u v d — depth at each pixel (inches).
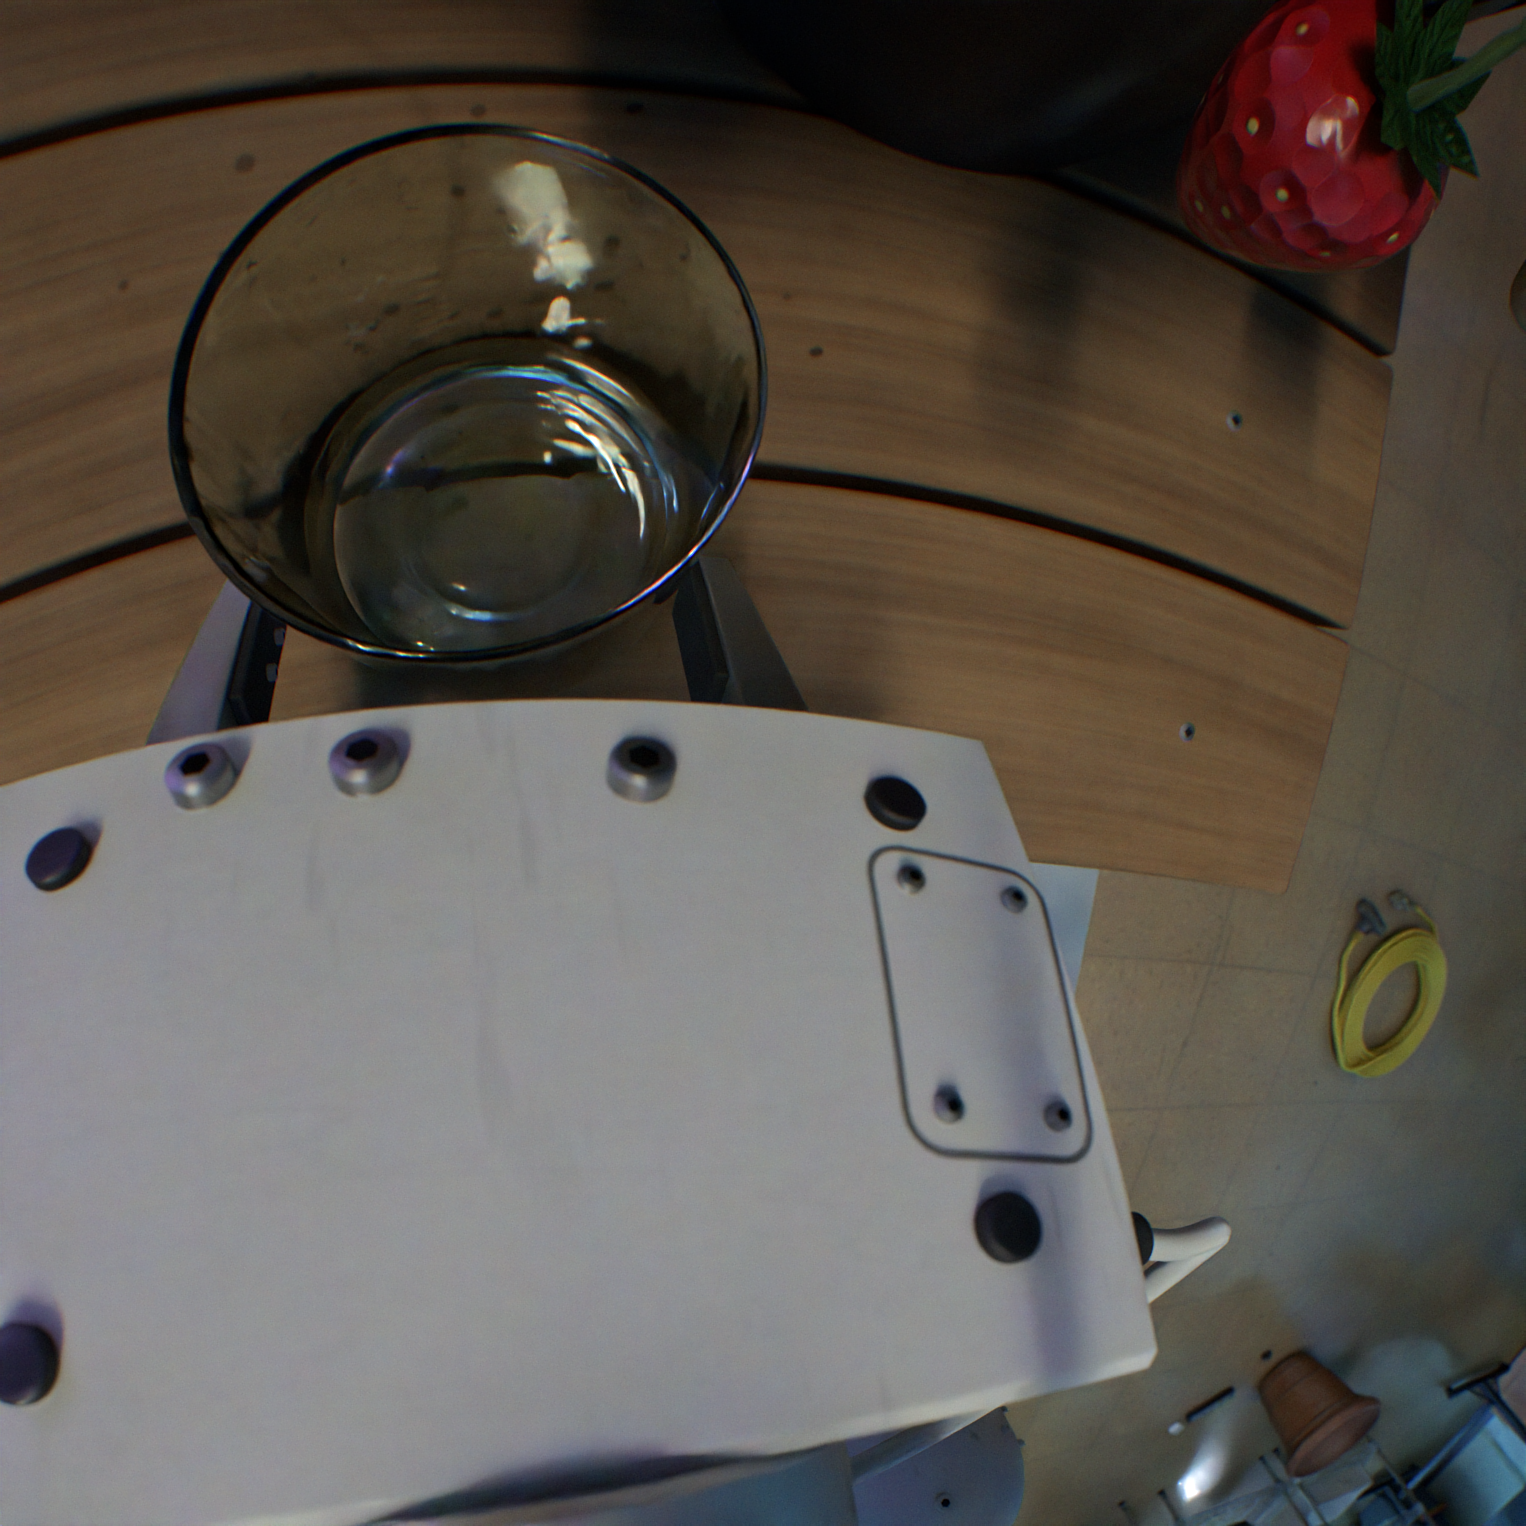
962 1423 5.14
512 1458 1.98
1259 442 3.91
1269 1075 54.04
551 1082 2.14
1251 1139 58.78
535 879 2.20
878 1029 2.43
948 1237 2.39
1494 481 20.11
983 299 3.08
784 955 2.38
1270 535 4.66
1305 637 5.48
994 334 3.33
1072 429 3.99
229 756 1.98
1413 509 22.73
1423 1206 74.08
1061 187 2.27
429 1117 2.03
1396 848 40.70
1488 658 29.61
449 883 2.13
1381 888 43.04
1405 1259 81.45
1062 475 4.33
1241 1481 117.34
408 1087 2.03
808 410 3.82
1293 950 45.92
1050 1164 2.54
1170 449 4.08
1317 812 38.29
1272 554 4.81
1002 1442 9.82
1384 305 2.51
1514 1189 78.52
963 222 2.53
